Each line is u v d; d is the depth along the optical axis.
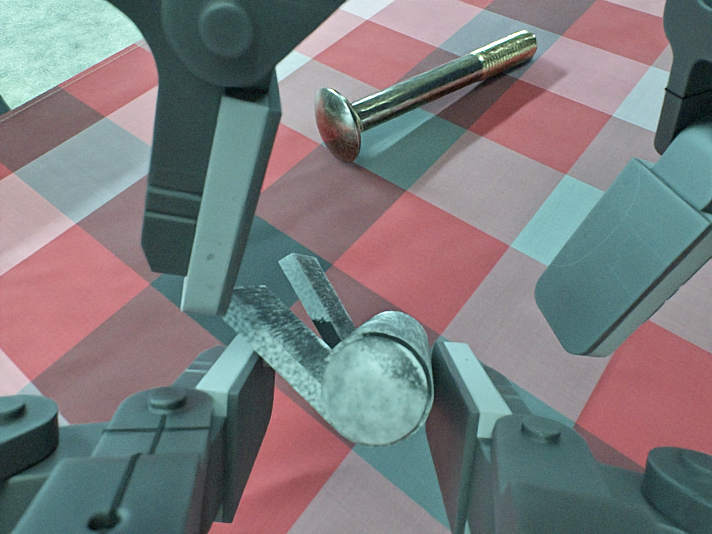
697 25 0.080
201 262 0.070
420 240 0.252
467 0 0.385
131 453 0.056
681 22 0.083
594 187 0.269
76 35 1.744
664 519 0.060
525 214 0.259
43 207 0.272
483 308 0.228
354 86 0.327
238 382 0.079
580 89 0.318
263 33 0.050
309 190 0.274
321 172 0.282
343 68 0.339
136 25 0.052
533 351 0.215
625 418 0.197
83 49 1.692
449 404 0.090
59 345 0.223
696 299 0.227
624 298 0.095
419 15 0.375
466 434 0.077
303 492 0.185
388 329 0.091
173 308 0.232
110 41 1.717
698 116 0.090
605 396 0.203
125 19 1.798
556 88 0.319
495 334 0.220
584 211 0.259
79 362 0.218
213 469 0.071
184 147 0.062
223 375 0.081
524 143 0.291
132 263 0.248
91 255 0.252
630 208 0.097
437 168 0.281
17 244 0.257
